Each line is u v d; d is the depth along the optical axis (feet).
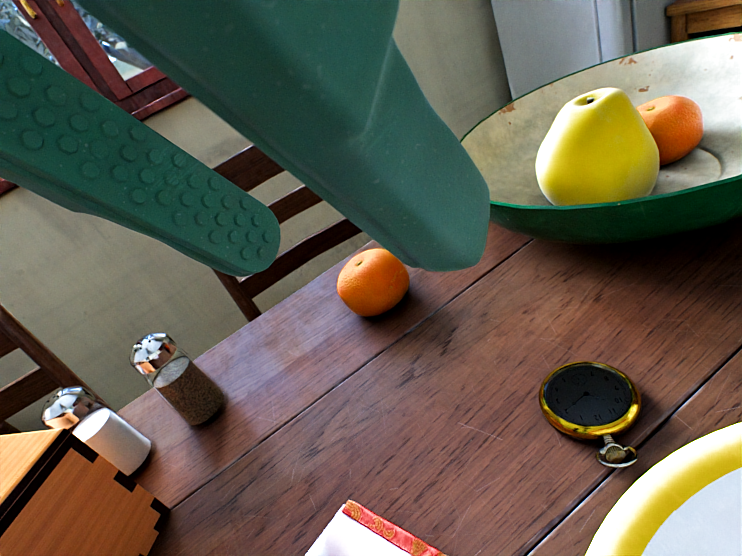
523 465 0.734
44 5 4.089
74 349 4.568
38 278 4.201
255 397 1.172
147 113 4.065
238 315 5.281
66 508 0.786
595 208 0.843
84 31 4.224
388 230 0.188
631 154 1.010
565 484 0.684
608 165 1.017
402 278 1.177
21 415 4.547
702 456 0.498
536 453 0.742
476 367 0.943
